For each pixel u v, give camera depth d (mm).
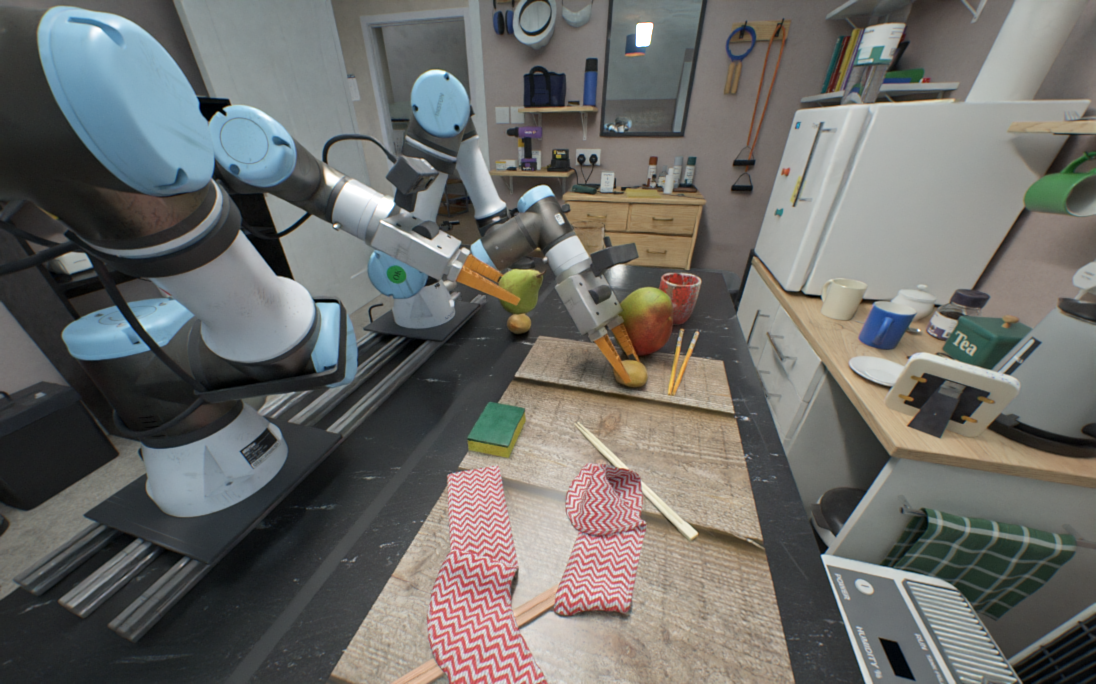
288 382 358
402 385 643
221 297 268
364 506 439
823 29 1801
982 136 891
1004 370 665
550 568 374
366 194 452
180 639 326
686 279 830
